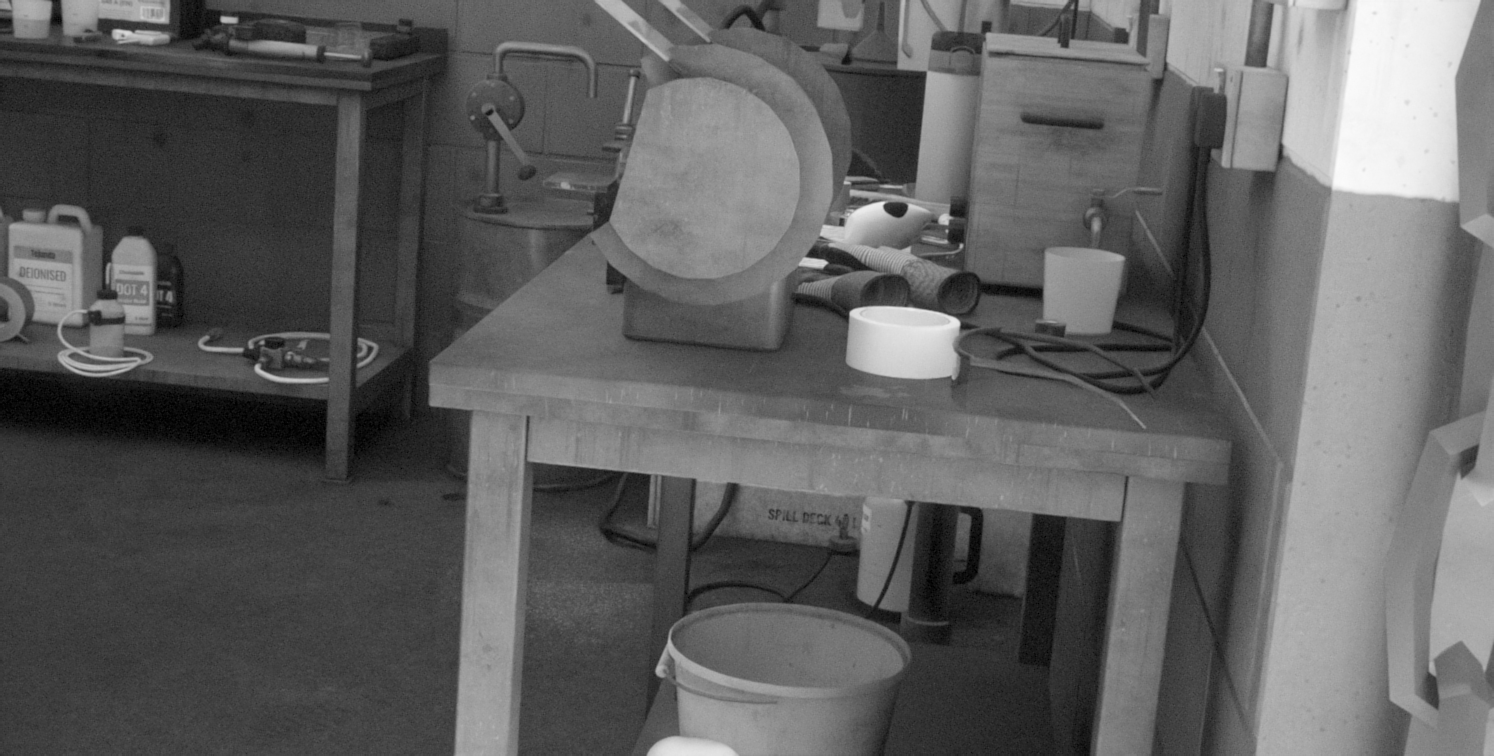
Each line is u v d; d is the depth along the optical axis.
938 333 1.872
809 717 2.378
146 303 4.941
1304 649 1.668
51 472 4.504
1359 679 1.669
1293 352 1.679
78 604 3.728
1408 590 0.207
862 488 1.815
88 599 3.757
